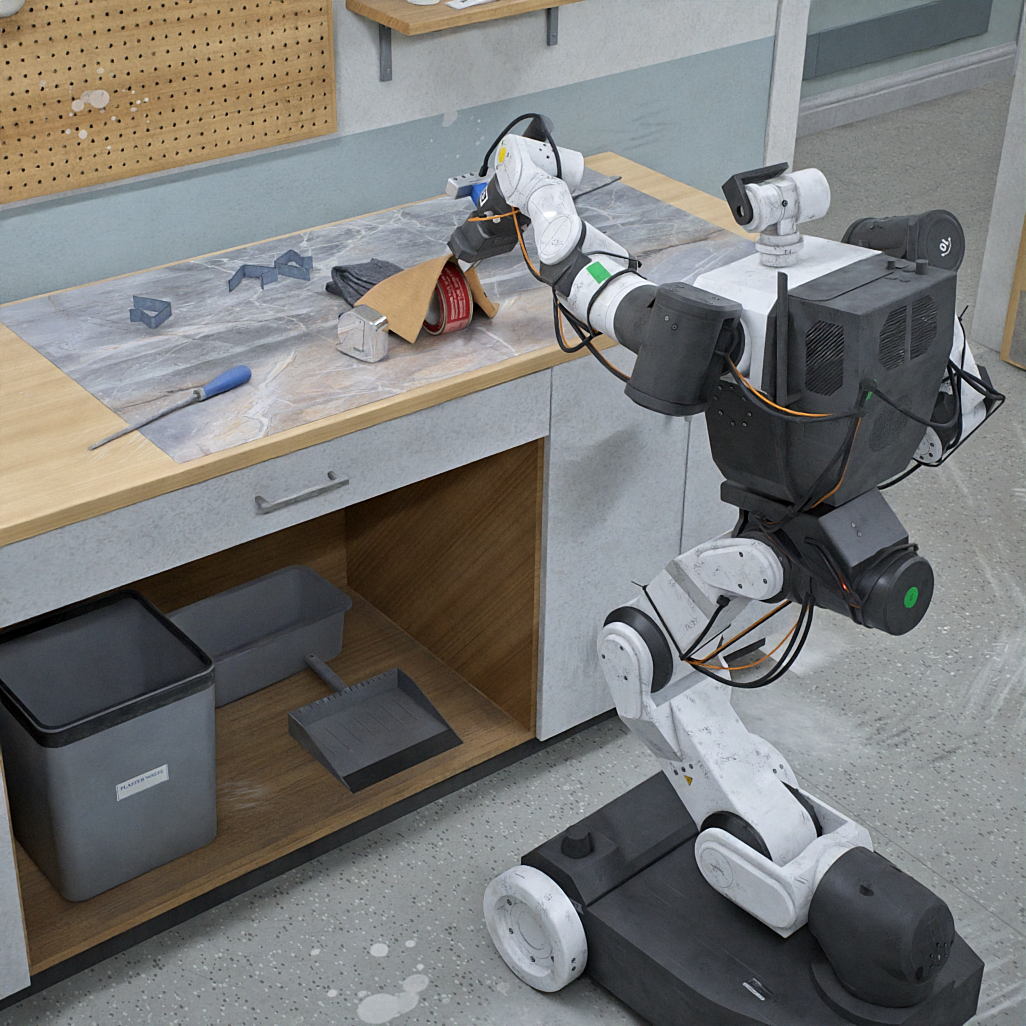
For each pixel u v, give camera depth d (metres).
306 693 3.525
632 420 3.215
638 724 2.895
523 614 3.327
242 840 3.164
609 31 3.705
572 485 3.189
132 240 3.233
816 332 2.577
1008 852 3.321
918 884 2.724
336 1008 2.972
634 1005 2.915
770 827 2.836
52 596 2.615
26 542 2.551
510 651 3.403
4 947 2.835
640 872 2.999
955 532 4.266
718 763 2.863
